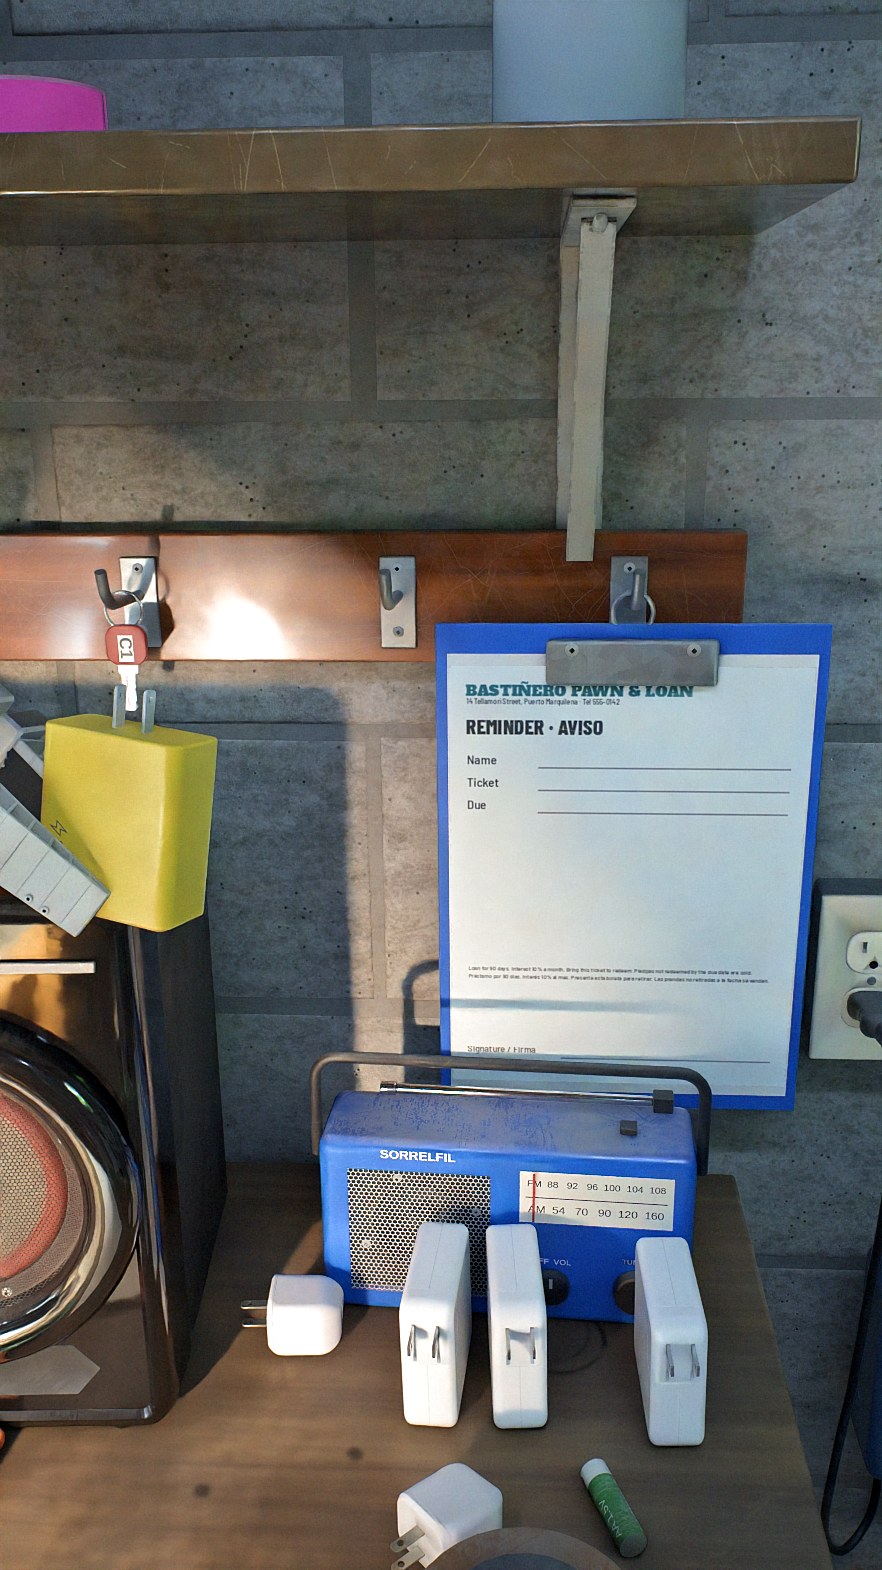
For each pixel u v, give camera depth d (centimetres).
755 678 77.4
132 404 80.9
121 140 54.0
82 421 81.4
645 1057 85.3
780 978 83.1
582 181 53.5
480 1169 76.5
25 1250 66.7
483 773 80.1
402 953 90.8
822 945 83.9
